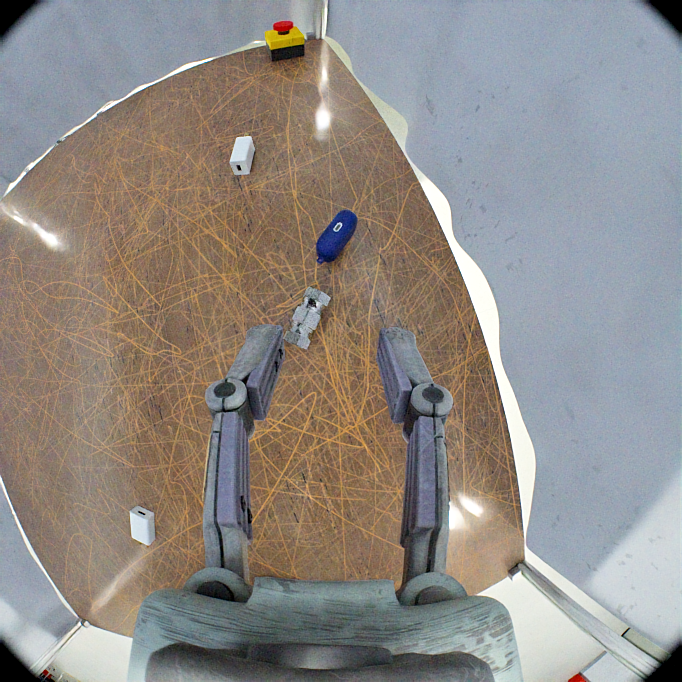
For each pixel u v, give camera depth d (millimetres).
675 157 56
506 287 308
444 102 231
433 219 347
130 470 285
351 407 316
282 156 342
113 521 271
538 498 305
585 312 189
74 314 297
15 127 177
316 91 360
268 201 333
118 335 302
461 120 233
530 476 1044
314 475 305
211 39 310
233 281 320
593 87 79
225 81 354
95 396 290
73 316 297
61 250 303
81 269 304
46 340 288
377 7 202
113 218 315
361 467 310
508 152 199
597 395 188
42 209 304
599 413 189
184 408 301
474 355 333
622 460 163
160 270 314
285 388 313
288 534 295
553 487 279
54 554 237
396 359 88
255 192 333
